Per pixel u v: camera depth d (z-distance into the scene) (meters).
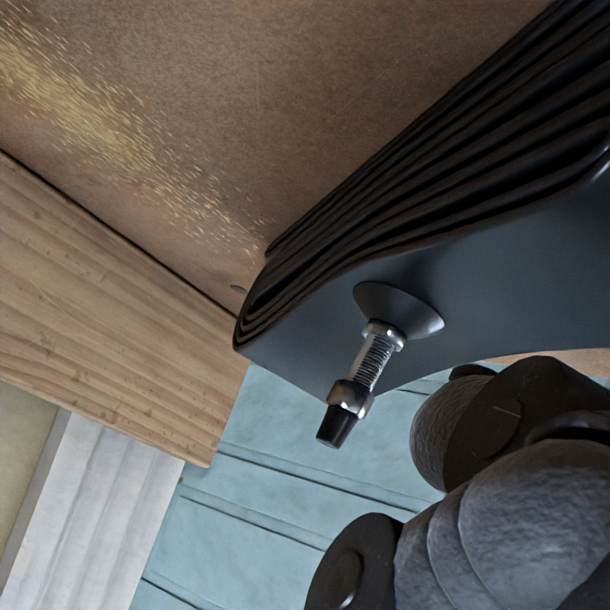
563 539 0.072
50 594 0.413
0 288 0.310
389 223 0.166
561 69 0.117
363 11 0.148
